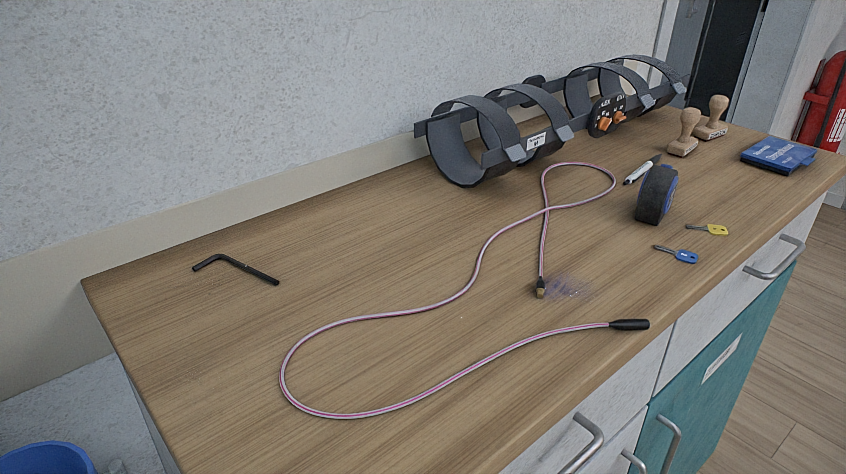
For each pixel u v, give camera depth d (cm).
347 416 46.9
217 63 64.4
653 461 92.1
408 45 81.6
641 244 70.2
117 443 76.4
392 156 87.8
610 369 54.1
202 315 58.3
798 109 225.2
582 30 108.1
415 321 57.7
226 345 54.6
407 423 46.8
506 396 49.3
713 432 121.8
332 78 75.4
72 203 60.3
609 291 62.1
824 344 182.8
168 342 54.9
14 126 54.0
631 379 64.9
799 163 87.9
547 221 74.2
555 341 55.3
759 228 73.6
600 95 119.4
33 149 55.8
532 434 47.4
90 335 67.1
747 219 75.6
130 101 59.9
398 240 70.7
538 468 56.1
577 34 107.5
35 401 66.4
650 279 64.0
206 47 62.9
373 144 84.4
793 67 196.9
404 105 85.8
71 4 53.1
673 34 229.7
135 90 59.8
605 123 87.7
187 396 49.2
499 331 56.5
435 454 44.3
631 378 64.7
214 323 57.3
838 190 258.1
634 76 96.4
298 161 77.2
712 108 96.7
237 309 59.2
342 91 77.3
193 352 53.8
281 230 72.6
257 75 68.2
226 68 65.3
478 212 76.8
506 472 50.8
